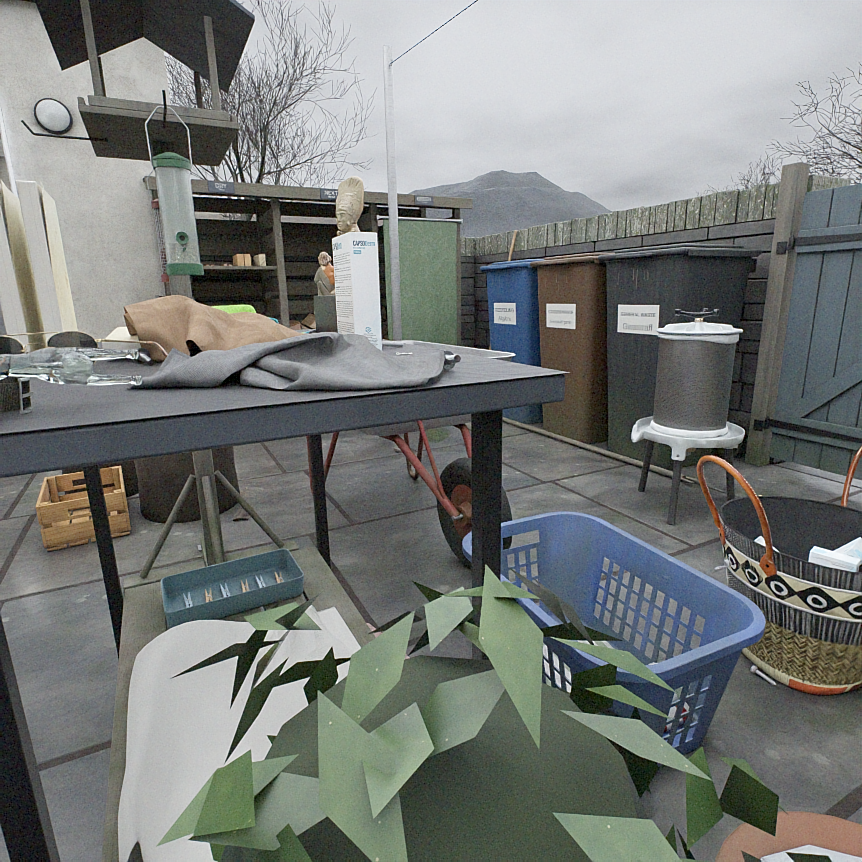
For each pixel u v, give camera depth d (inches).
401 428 67.38
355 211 32.83
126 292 140.37
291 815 6.76
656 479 95.46
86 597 61.27
